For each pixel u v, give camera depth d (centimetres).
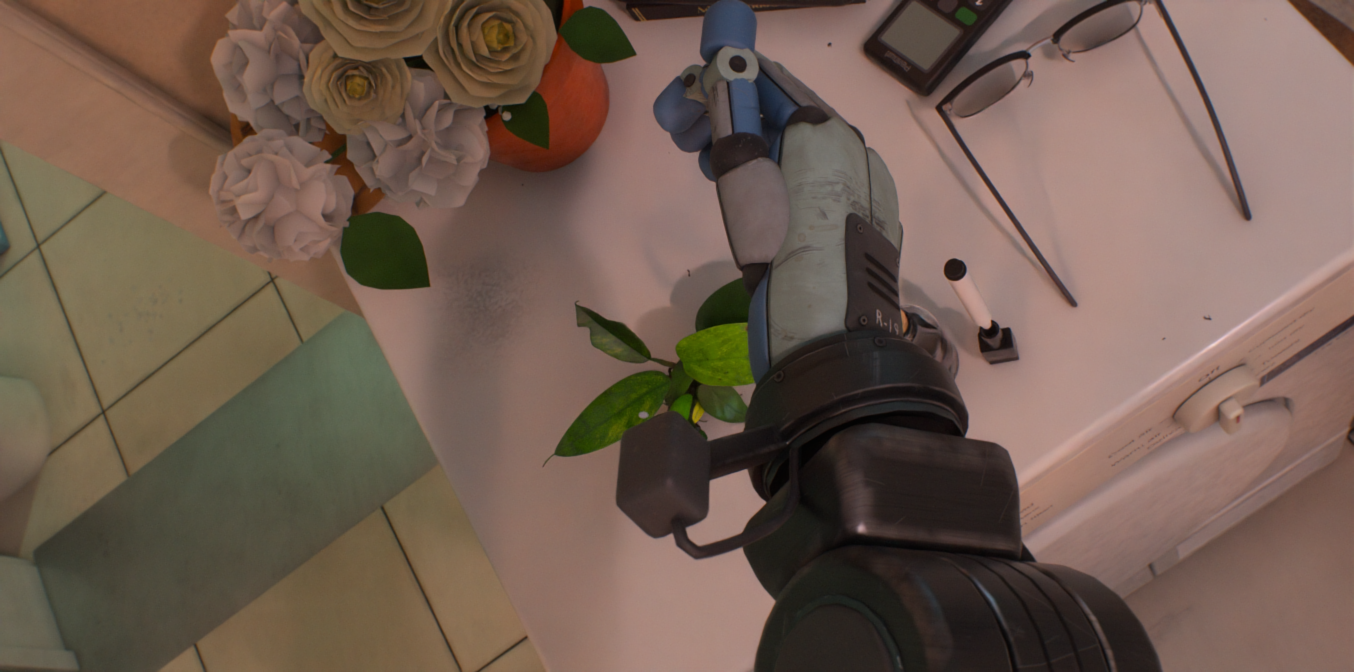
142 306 223.0
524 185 97.1
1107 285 80.5
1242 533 155.0
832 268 40.7
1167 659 154.4
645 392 81.2
